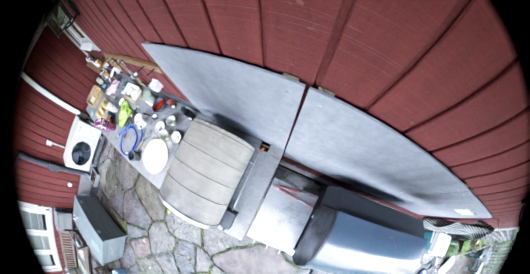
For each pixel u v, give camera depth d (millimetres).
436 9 70
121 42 483
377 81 250
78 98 1173
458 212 483
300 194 984
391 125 337
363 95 306
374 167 589
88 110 1173
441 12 67
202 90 654
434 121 229
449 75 130
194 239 1683
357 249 590
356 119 365
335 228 622
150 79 926
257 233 922
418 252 546
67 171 1105
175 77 633
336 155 677
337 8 162
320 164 958
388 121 332
